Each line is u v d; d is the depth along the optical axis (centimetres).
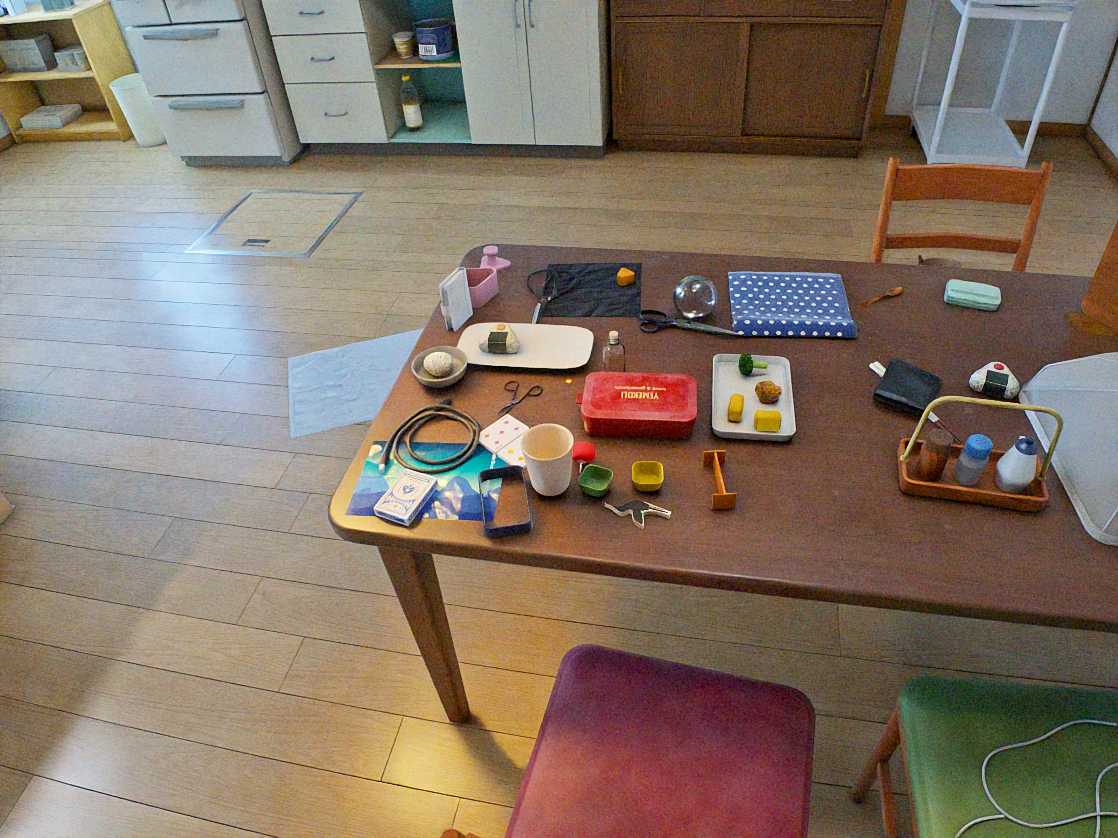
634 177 371.3
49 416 262.6
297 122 401.5
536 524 115.0
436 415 133.7
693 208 343.7
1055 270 290.0
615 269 166.9
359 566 205.3
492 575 200.4
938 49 369.4
